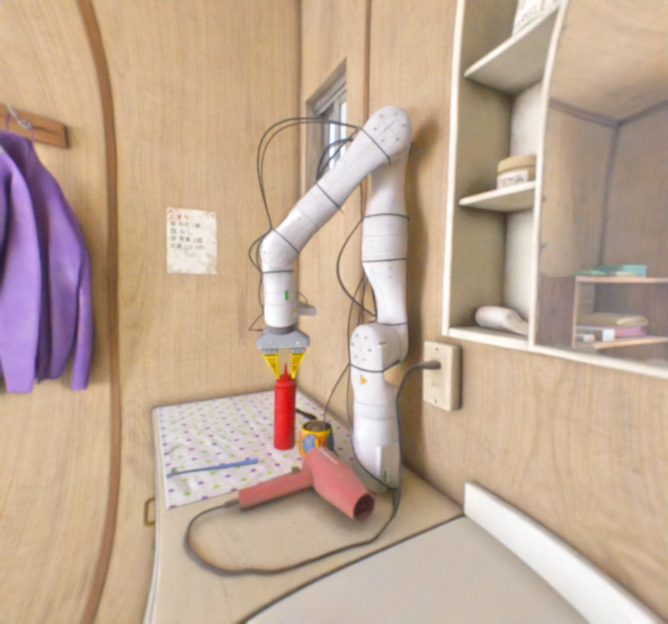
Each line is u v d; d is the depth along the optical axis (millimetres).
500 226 557
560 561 501
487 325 518
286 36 1281
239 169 1226
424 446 750
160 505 648
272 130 1275
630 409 438
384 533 583
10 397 982
